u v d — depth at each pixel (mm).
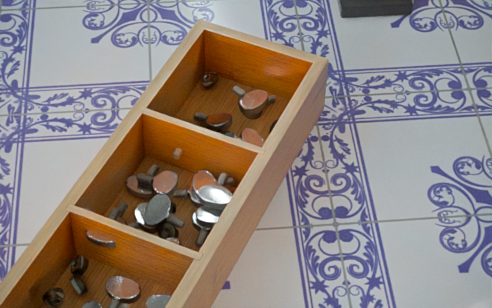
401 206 700
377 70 792
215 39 748
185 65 734
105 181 666
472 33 823
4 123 748
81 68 789
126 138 675
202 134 675
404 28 826
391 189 710
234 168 686
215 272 625
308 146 737
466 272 663
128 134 676
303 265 665
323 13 837
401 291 652
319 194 706
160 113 686
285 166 706
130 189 691
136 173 708
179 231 674
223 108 752
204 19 830
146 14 834
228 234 625
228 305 644
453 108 765
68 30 819
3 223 686
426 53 806
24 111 757
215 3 844
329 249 674
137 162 707
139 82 779
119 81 780
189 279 595
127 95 770
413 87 780
